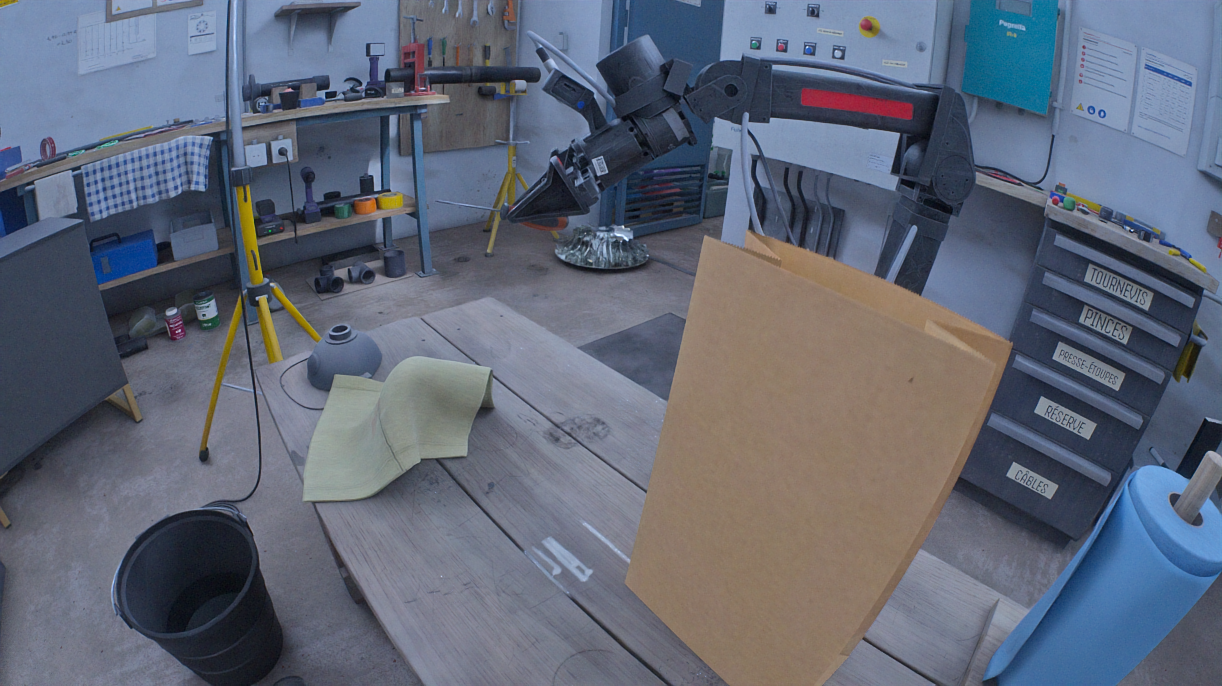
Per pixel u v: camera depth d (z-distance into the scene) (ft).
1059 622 0.895
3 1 3.087
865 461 0.868
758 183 6.777
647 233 10.781
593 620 1.461
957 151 1.452
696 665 1.301
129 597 2.001
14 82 3.834
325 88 6.922
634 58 1.502
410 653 1.267
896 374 0.797
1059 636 0.875
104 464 3.683
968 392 0.702
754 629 1.143
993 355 0.767
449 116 9.531
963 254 5.229
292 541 3.458
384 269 8.426
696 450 1.221
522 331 3.036
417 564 1.558
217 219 7.327
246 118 5.363
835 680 1.226
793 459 0.998
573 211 1.655
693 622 1.324
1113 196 3.650
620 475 2.020
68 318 3.337
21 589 2.188
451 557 1.602
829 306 0.882
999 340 0.752
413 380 1.940
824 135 5.334
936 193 1.529
